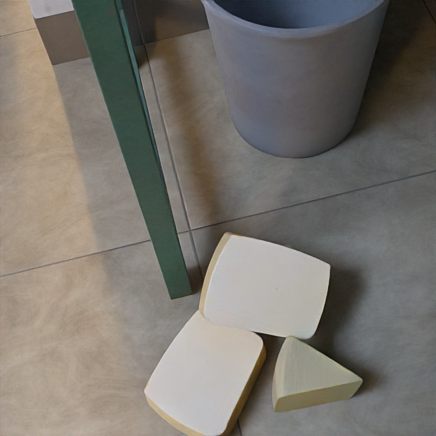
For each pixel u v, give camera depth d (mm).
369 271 946
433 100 1076
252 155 1055
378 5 799
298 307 837
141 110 621
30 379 913
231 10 1006
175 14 1147
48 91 1152
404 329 902
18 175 1074
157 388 843
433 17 1160
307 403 845
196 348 863
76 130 1107
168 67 1155
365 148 1043
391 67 1115
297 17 1066
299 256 834
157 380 848
